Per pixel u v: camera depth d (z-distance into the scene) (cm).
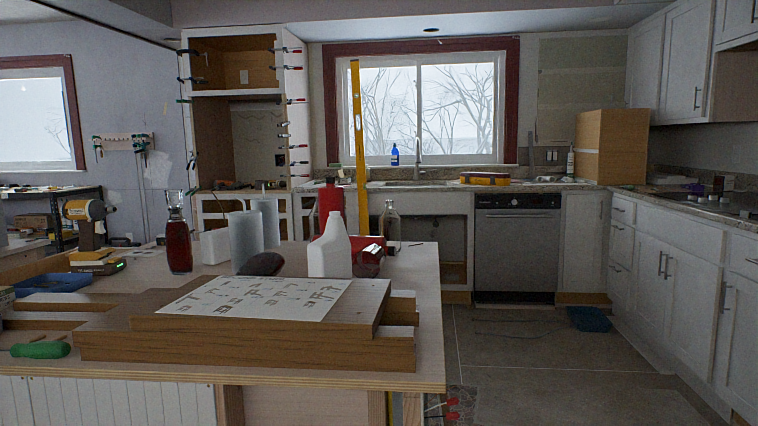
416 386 67.8
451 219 388.8
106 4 263.3
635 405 210.3
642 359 253.3
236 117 395.0
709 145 296.4
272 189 340.6
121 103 404.5
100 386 99.2
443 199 319.8
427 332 84.9
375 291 83.3
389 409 96.4
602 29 351.1
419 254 143.0
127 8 272.6
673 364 239.5
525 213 312.5
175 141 404.8
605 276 318.0
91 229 125.9
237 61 380.2
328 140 387.5
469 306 337.7
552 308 328.5
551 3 290.4
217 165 369.6
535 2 291.4
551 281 318.2
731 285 179.0
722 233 185.2
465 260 369.9
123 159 413.1
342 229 102.3
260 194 334.1
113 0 260.6
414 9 300.2
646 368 243.5
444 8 298.0
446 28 337.4
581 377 235.8
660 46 296.6
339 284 87.6
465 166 373.3
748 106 246.2
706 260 197.0
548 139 369.3
